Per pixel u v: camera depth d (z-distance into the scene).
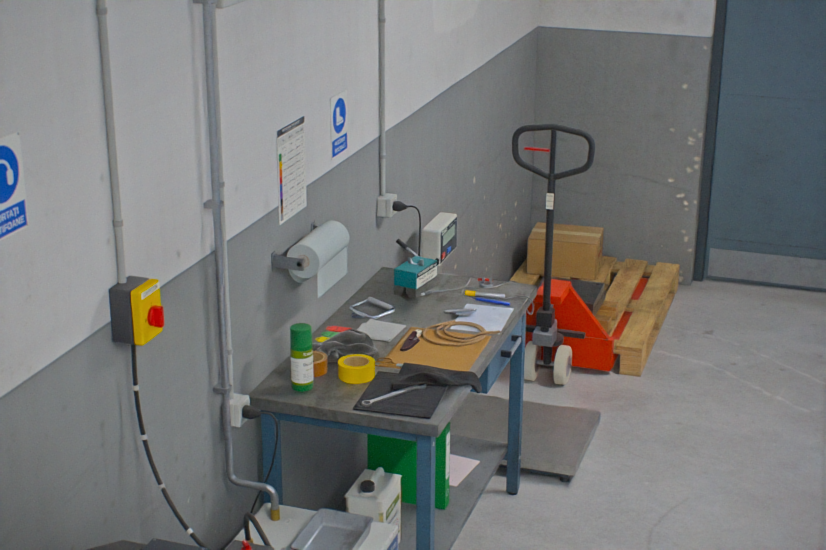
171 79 3.356
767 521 4.985
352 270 4.783
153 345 3.429
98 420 3.210
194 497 3.763
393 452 4.646
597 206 7.308
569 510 5.049
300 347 3.987
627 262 7.220
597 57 7.034
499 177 6.662
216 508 3.913
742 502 5.115
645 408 5.873
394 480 4.354
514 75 6.712
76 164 2.987
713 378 6.172
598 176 7.249
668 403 5.921
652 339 6.541
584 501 5.113
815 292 7.219
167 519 3.619
